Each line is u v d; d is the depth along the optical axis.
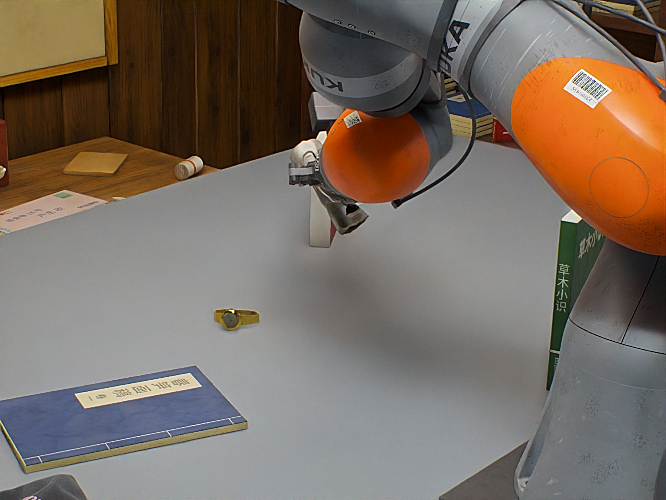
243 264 2.123
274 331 1.891
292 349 1.838
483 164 2.643
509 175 2.581
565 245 1.667
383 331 1.899
